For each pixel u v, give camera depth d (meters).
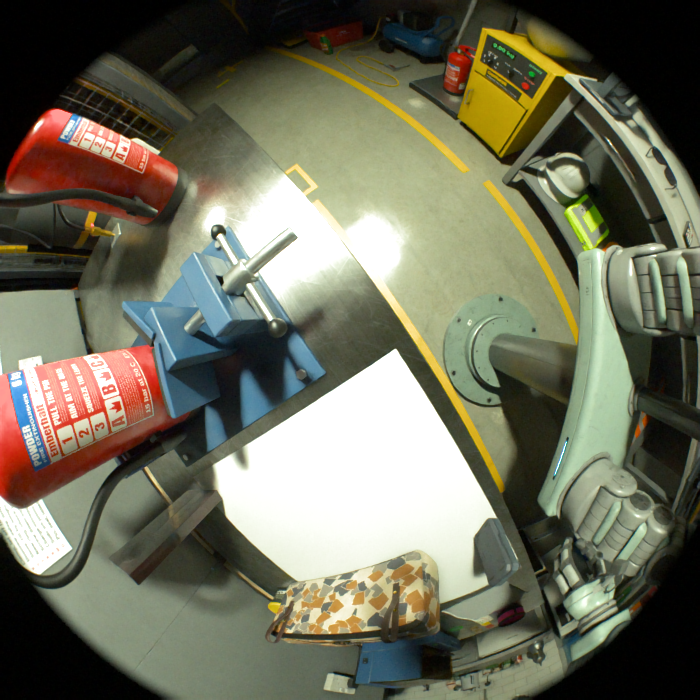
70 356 0.400
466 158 0.992
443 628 0.459
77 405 0.157
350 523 0.416
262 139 1.132
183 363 0.262
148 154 0.247
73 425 0.144
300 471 0.412
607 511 0.206
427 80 0.852
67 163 0.093
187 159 0.367
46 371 0.129
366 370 0.371
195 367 0.299
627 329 0.252
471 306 1.076
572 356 0.457
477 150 0.969
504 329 0.978
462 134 0.962
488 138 0.842
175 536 0.297
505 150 0.822
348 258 0.355
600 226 0.701
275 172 0.349
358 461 0.393
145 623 0.158
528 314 1.031
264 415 0.398
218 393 0.338
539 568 0.788
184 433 0.358
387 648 0.435
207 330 0.324
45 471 0.089
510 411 1.153
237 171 0.357
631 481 0.194
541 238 0.995
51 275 0.538
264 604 0.471
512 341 0.823
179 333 0.267
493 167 0.973
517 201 0.986
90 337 0.484
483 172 0.992
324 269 0.362
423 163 1.040
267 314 0.263
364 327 0.365
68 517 0.193
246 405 0.399
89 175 0.151
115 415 0.211
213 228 0.254
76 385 0.164
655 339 0.715
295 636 0.268
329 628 0.275
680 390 0.523
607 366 0.289
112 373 0.225
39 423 0.097
